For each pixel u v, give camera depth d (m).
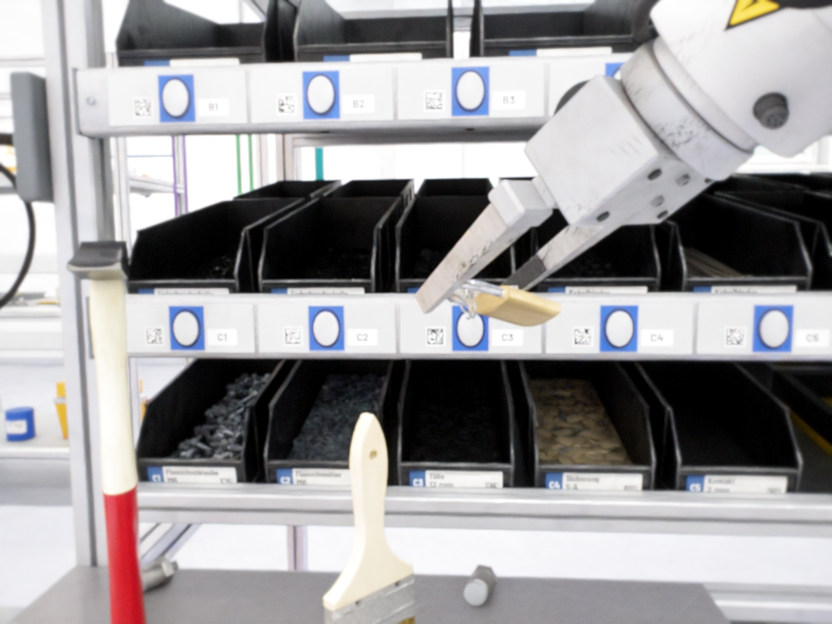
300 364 0.798
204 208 0.846
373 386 0.893
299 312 0.585
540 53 0.602
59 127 0.612
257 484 0.662
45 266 5.785
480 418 0.796
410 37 0.881
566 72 0.549
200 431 0.781
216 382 0.886
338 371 0.947
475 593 0.569
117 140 2.568
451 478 0.651
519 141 1.326
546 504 0.615
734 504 0.604
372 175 5.524
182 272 0.778
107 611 0.571
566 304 0.568
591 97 0.275
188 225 0.796
